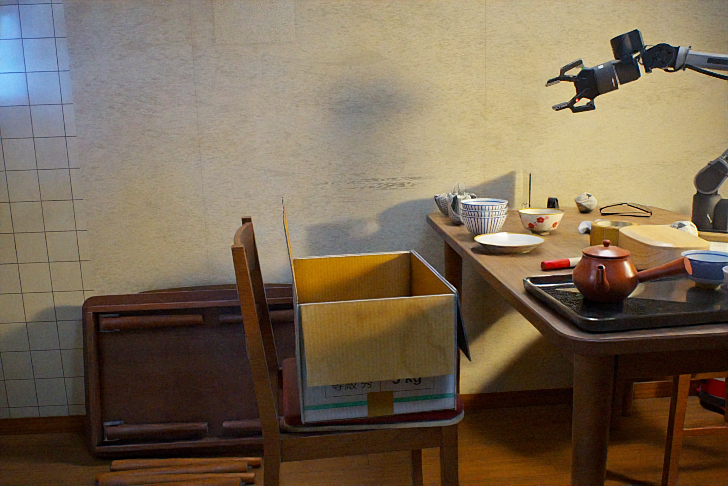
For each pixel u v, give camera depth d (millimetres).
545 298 1006
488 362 2202
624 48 1540
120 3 1889
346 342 1176
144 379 1969
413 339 1193
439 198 1944
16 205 1980
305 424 1259
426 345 1197
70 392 2110
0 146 1942
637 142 2090
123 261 2039
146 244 2034
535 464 1865
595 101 2054
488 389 2221
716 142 2111
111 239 2023
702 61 1462
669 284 1098
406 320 1192
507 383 2222
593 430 953
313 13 1936
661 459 1865
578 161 2088
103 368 1961
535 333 2194
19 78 1908
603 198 2119
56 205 1989
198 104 1963
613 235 1409
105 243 2024
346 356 1176
